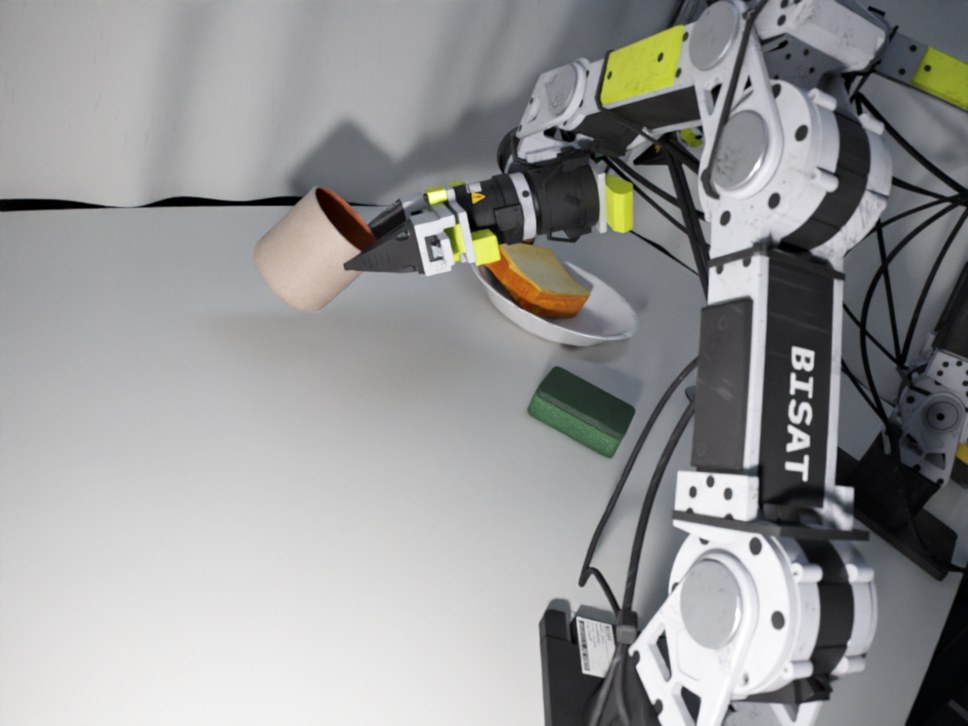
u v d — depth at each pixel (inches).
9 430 17.78
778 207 13.24
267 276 22.66
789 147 13.14
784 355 13.67
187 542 17.07
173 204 35.74
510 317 33.43
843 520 13.62
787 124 13.25
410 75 36.81
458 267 37.20
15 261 24.04
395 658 16.45
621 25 47.40
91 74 26.48
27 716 12.26
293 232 22.26
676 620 13.76
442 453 23.66
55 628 13.94
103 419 19.42
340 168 38.14
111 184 29.32
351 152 37.89
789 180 13.05
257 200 39.25
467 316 32.77
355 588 17.78
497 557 20.48
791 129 13.14
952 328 26.51
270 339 25.67
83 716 12.70
